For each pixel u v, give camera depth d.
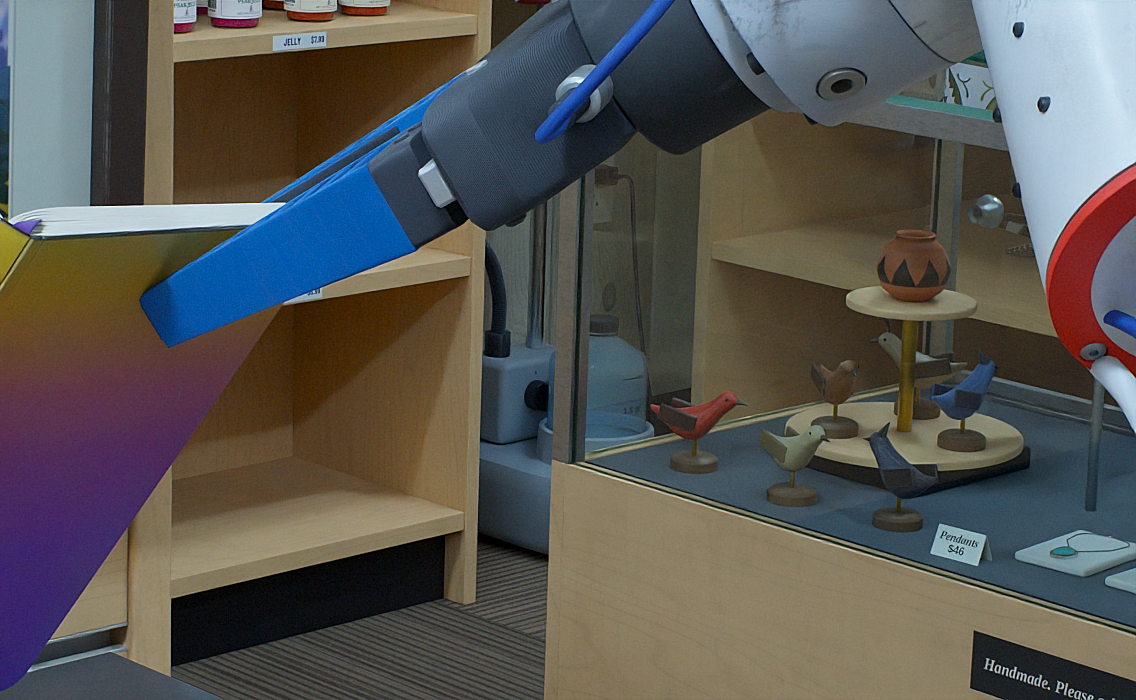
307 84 4.449
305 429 4.555
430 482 4.374
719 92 0.763
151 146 1.315
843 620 2.729
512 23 4.759
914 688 2.681
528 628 4.271
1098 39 0.647
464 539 4.339
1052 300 0.648
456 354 4.300
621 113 0.767
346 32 4.030
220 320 0.799
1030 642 2.585
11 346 0.783
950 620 2.642
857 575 2.710
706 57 0.757
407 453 4.401
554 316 4.935
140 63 1.260
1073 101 0.645
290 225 0.771
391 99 4.325
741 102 0.768
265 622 4.167
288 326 4.535
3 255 0.756
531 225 4.719
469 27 4.174
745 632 2.814
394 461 4.423
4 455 0.821
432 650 4.169
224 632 4.122
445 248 4.287
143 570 1.353
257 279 0.786
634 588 2.908
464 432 4.310
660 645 2.894
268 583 4.159
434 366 4.336
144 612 1.358
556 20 0.767
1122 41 0.643
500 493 4.588
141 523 1.348
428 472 4.374
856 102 0.759
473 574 4.361
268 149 4.450
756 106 0.772
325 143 4.438
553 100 0.748
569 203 2.902
